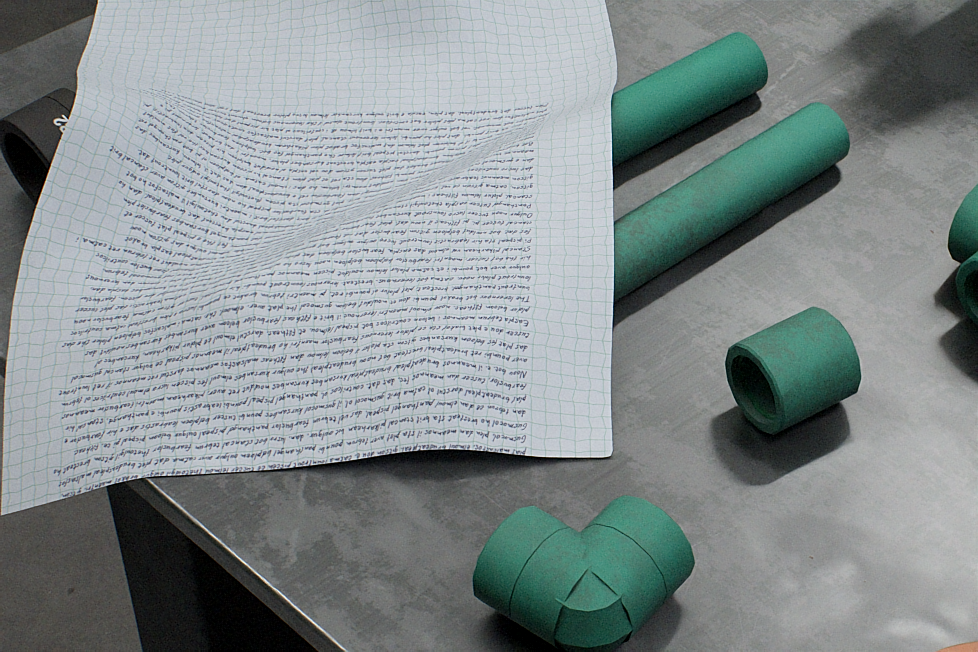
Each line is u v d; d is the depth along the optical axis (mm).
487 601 789
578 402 869
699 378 889
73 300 896
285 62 1018
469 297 878
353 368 862
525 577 777
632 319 911
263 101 998
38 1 2531
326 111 995
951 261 940
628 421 872
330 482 846
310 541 826
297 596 809
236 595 1099
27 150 944
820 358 854
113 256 910
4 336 895
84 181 915
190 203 934
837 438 868
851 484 852
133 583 1127
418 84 1010
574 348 878
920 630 804
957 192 970
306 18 1033
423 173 963
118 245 913
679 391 883
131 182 924
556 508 840
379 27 1025
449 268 889
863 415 877
